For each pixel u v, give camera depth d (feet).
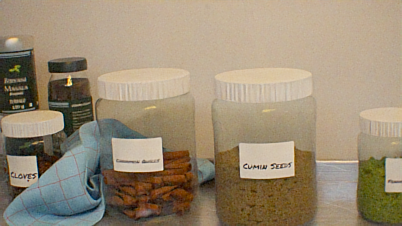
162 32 3.164
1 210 2.890
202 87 3.177
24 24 3.312
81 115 3.026
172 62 3.184
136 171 2.611
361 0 2.931
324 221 2.595
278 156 2.435
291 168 2.459
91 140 2.819
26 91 3.069
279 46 3.055
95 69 3.278
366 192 2.537
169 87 2.595
